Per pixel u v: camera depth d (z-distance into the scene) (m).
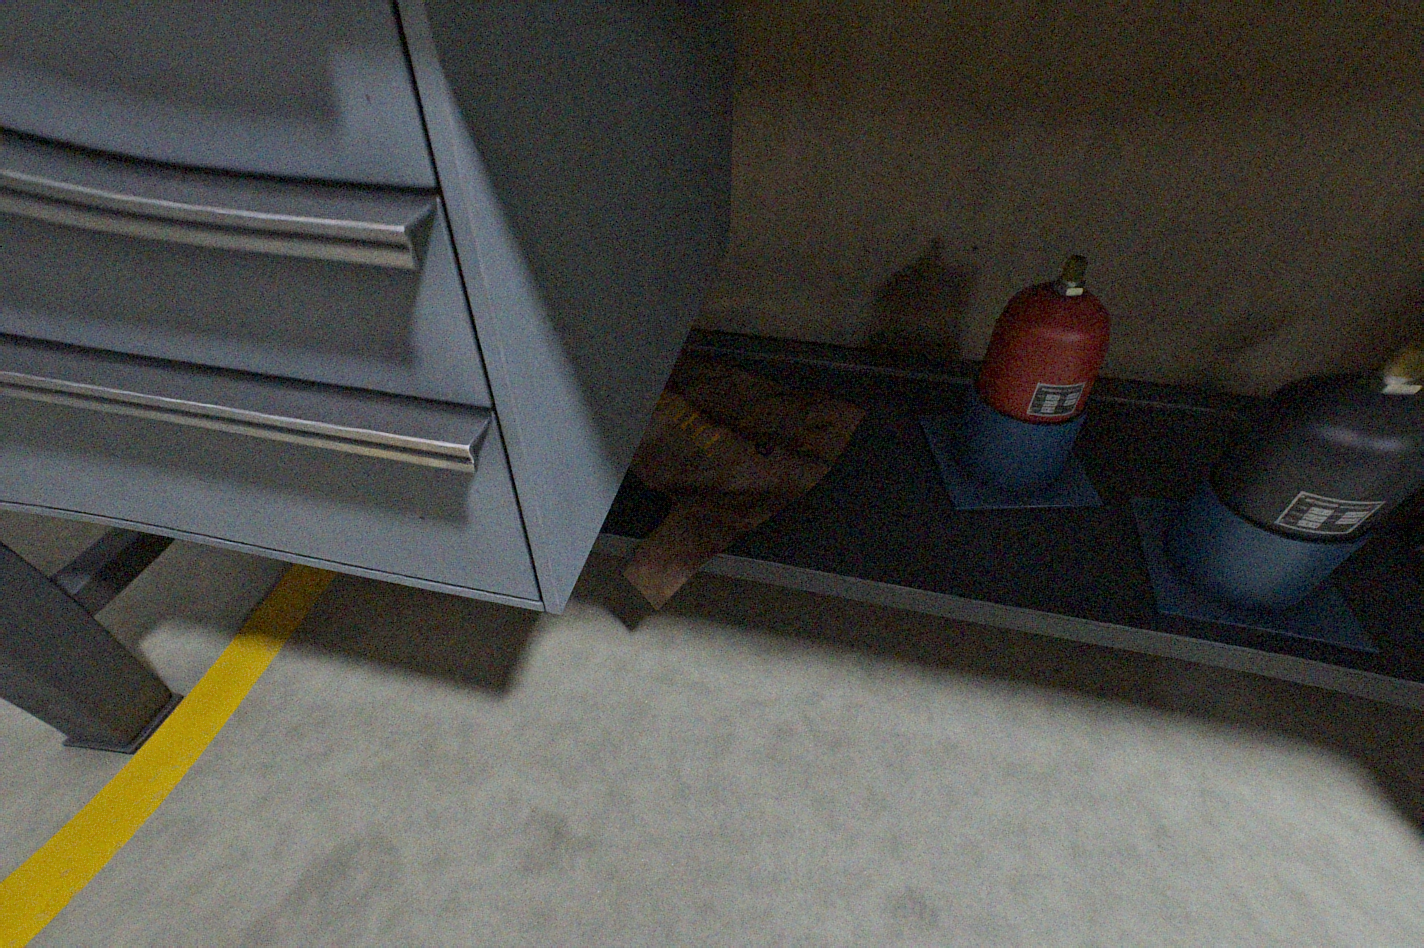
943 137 0.913
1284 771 0.838
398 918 0.732
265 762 0.849
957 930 0.720
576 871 0.763
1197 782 0.825
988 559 0.794
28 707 0.810
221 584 1.039
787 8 0.860
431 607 1.008
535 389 0.401
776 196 1.011
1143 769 0.835
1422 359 0.600
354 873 0.762
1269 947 0.726
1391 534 0.817
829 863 0.767
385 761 0.850
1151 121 0.850
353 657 0.951
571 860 0.771
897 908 0.735
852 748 0.857
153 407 0.410
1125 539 0.813
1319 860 0.779
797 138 0.954
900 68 0.874
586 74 0.404
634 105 0.488
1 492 0.563
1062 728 0.872
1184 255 0.938
